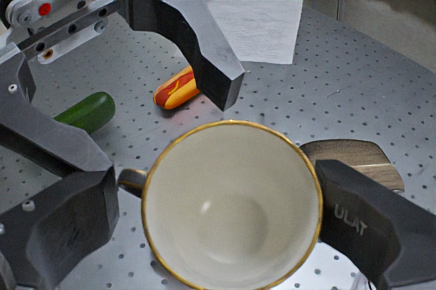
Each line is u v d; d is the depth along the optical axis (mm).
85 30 214
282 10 802
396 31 776
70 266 122
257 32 729
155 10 201
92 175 138
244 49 681
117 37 766
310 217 138
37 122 148
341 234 130
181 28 197
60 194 122
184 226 173
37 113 150
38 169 491
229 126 150
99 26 217
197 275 143
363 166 450
